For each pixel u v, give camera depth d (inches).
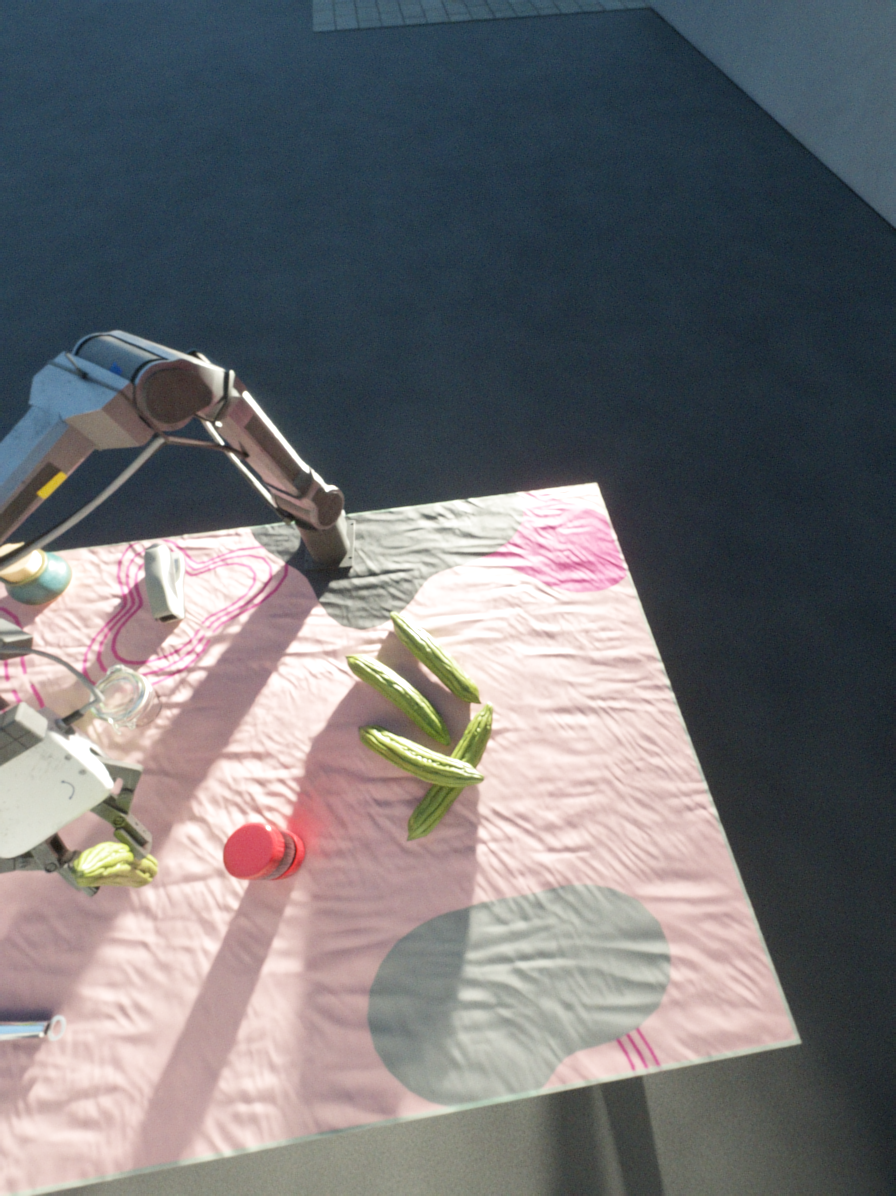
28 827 17.20
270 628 30.01
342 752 26.44
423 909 22.98
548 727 26.90
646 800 25.06
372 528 33.47
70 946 22.52
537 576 31.46
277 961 22.13
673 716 27.07
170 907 23.18
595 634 29.48
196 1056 20.63
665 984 21.52
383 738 25.36
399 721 27.18
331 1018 21.15
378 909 23.01
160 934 22.68
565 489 34.82
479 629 29.76
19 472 15.12
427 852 24.10
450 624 29.95
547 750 26.32
